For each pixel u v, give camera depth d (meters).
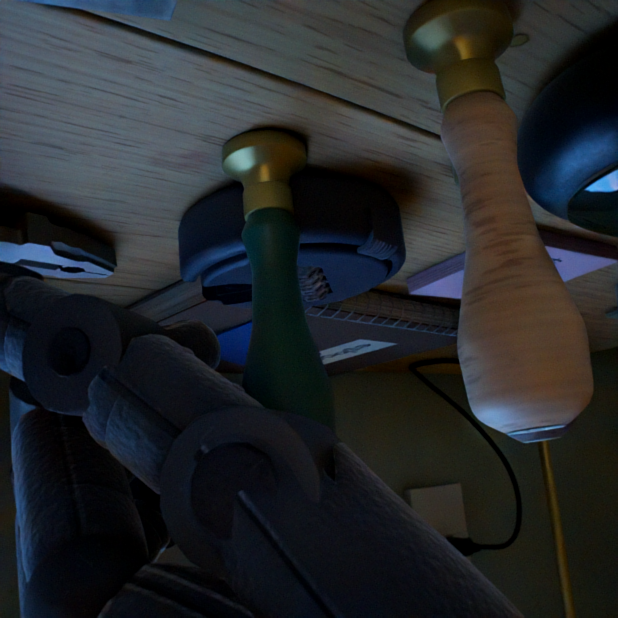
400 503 0.088
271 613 0.077
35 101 0.161
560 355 0.117
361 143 0.202
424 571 0.078
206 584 0.083
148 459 0.092
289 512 0.082
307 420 0.101
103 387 0.096
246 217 0.191
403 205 0.251
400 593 0.075
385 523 0.082
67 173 0.199
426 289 0.336
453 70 0.141
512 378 0.118
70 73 0.152
